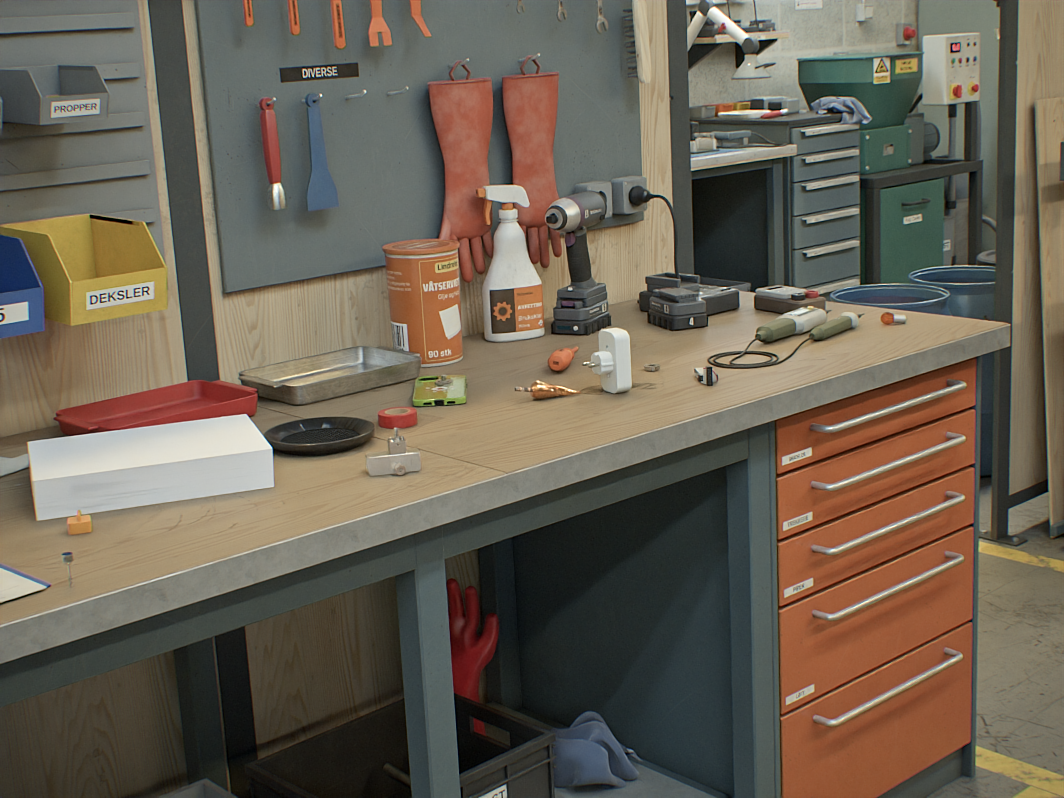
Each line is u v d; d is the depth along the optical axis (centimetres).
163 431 215.9
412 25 278.1
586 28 306.0
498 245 287.5
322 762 260.1
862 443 266.5
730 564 254.3
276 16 259.5
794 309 299.0
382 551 200.3
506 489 206.5
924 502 281.6
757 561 251.8
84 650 174.1
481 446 219.8
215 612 184.8
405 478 206.2
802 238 684.5
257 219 262.5
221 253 259.3
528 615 304.4
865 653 275.8
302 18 262.9
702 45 702.3
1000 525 437.7
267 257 264.8
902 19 821.6
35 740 250.2
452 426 231.5
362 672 292.9
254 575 181.9
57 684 172.4
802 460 256.0
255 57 257.9
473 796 244.9
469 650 280.2
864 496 269.0
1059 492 438.3
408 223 283.7
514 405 242.2
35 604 166.9
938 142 780.4
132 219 247.2
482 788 246.8
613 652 287.8
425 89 282.0
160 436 213.3
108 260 240.1
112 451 206.8
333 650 287.6
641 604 279.6
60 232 239.0
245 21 252.0
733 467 249.7
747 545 250.7
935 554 286.4
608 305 321.3
